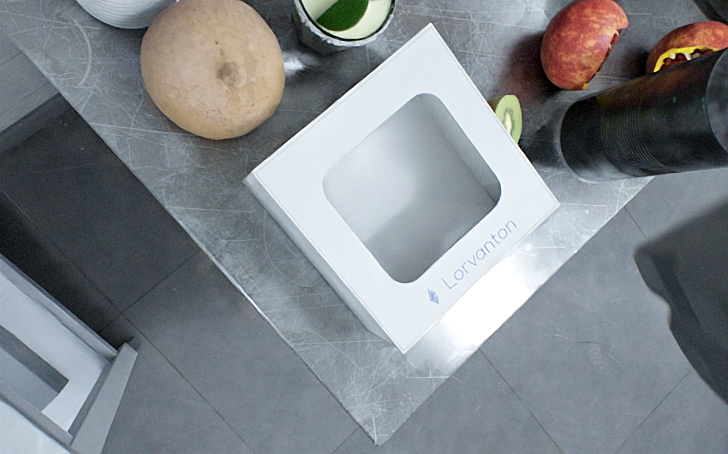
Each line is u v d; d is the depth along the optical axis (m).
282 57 0.542
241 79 0.488
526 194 0.565
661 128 0.547
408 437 1.612
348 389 0.626
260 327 1.493
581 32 0.607
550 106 0.688
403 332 0.532
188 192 0.577
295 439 1.524
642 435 1.825
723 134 0.601
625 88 0.606
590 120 0.637
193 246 1.444
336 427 1.554
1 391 0.691
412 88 0.530
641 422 1.823
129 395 1.411
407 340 0.534
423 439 1.625
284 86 0.601
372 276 0.523
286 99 0.602
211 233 0.583
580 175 0.689
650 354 1.829
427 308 0.539
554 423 1.739
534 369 1.718
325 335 0.618
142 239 1.412
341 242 0.514
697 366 0.063
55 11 0.543
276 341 1.505
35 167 1.348
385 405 0.638
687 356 0.065
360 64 0.623
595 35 0.604
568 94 0.694
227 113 0.509
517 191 0.562
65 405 1.173
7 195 1.334
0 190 1.330
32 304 1.154
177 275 1.435
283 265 0.604
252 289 0.595
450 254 0.544
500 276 0.674
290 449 1.521
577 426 1.761
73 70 0.547
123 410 1.408
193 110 0.504
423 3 0.642
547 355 1.729
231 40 0.489
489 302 0.671
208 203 0.582
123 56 0.559
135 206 1.406
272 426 1.507
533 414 1.719
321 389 1.541
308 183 0.505
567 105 0.694
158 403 1.429
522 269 0.682
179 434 1.444
